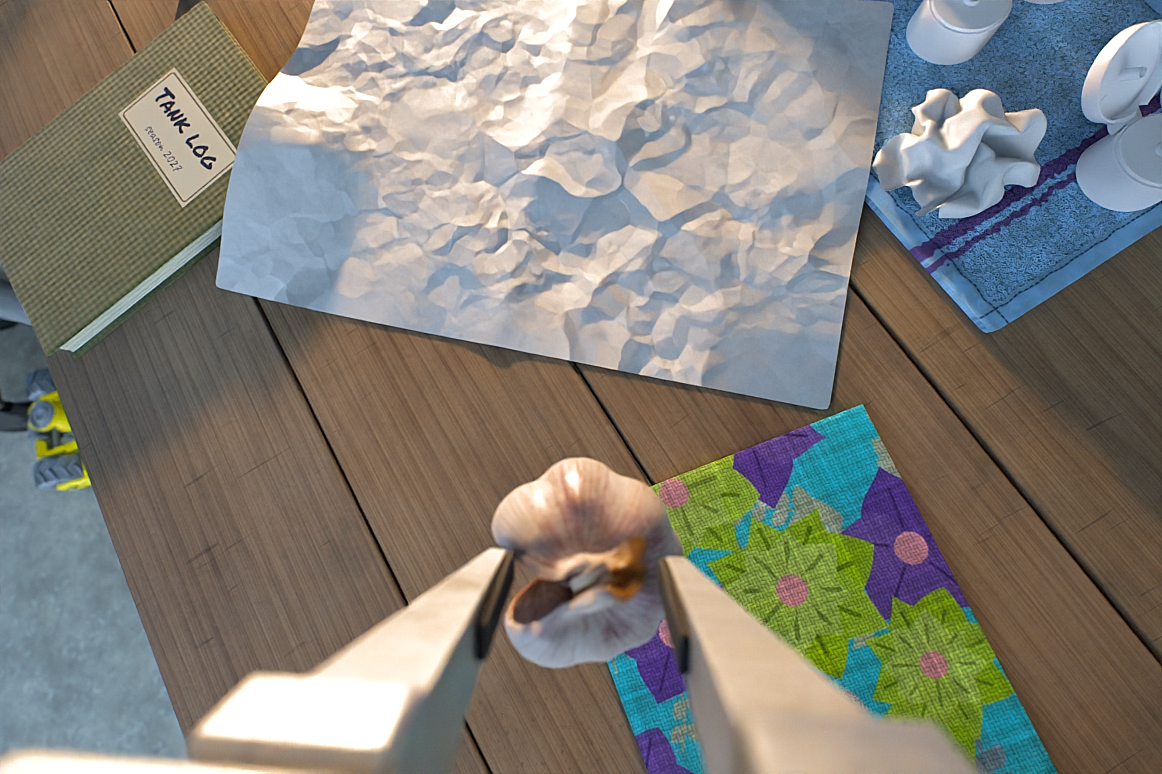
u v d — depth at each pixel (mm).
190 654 266
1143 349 228
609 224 273
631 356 259
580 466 130
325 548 266
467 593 95
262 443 281
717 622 85
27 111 348
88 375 305
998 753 208
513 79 297
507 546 124
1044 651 214
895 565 225
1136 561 214
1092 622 213
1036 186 242
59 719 1175
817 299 251
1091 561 217
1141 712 206
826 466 236
